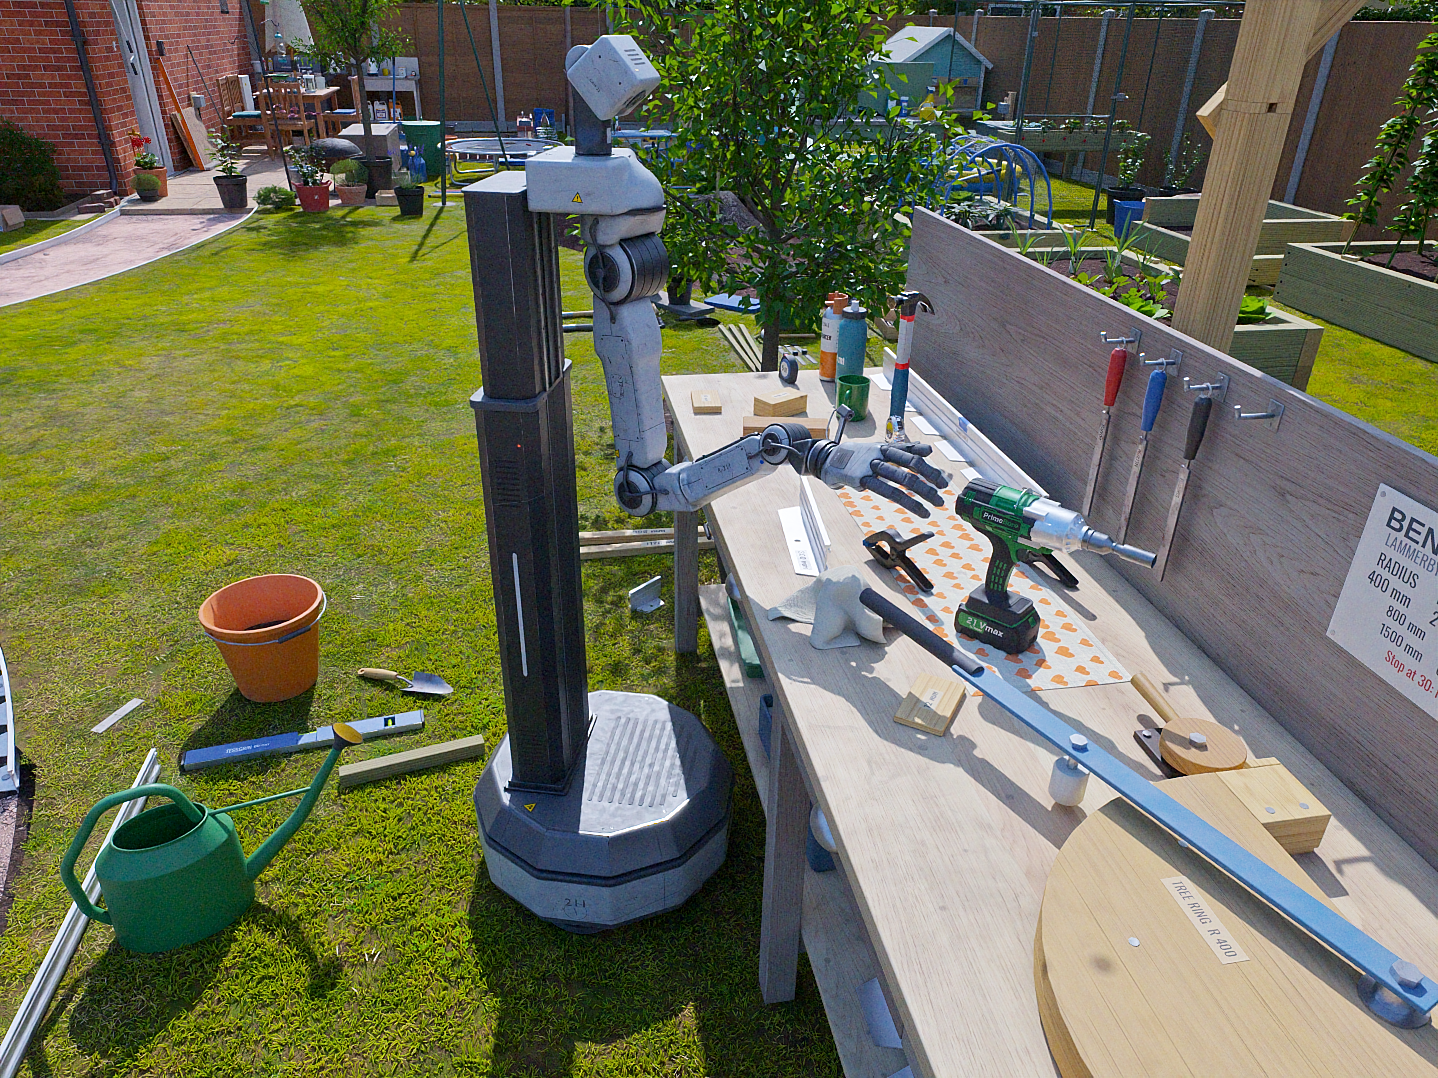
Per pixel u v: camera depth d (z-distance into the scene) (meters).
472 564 3.496
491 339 1.682
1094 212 9.352
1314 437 1.311
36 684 2.843
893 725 1.393
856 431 2.381
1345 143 8.308
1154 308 5.011
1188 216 8.758
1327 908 0.997
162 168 10.051
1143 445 1.644
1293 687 1.380
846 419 1.650
